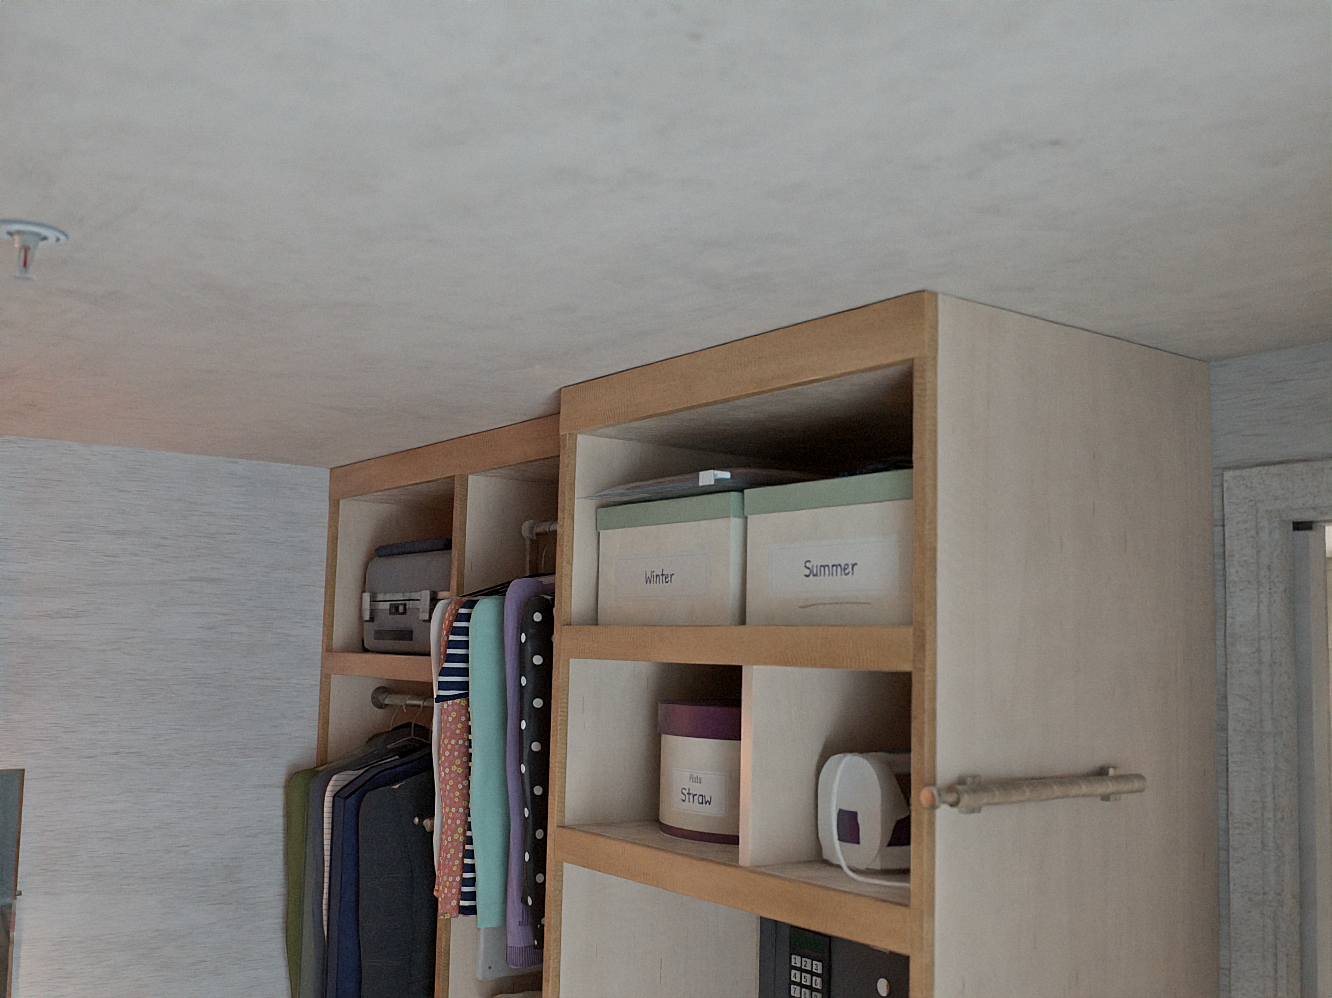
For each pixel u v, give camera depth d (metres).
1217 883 1.711
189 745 2.903
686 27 0.862
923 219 1.235
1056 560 1.564
